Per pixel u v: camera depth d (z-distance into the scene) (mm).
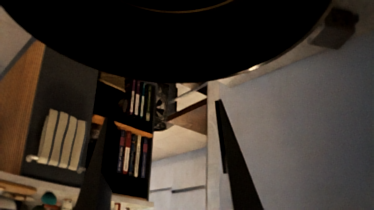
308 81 544
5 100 2291
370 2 426
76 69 2000
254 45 414
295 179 516
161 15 458
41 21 374
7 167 1855
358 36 500
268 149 565
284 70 584
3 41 2278
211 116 751
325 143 496
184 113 2083
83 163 1899
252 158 584
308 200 492
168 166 4593
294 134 537
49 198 1744
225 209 598
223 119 172
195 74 446
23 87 2026
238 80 632
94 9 428
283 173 533
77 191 1826
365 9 440
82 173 1881
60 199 2016
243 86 643
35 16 366
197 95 2923
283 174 533
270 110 583
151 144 2313
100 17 434
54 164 1716
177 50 459
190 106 2052
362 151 453
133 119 2343
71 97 1936
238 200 144
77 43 412
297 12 363
